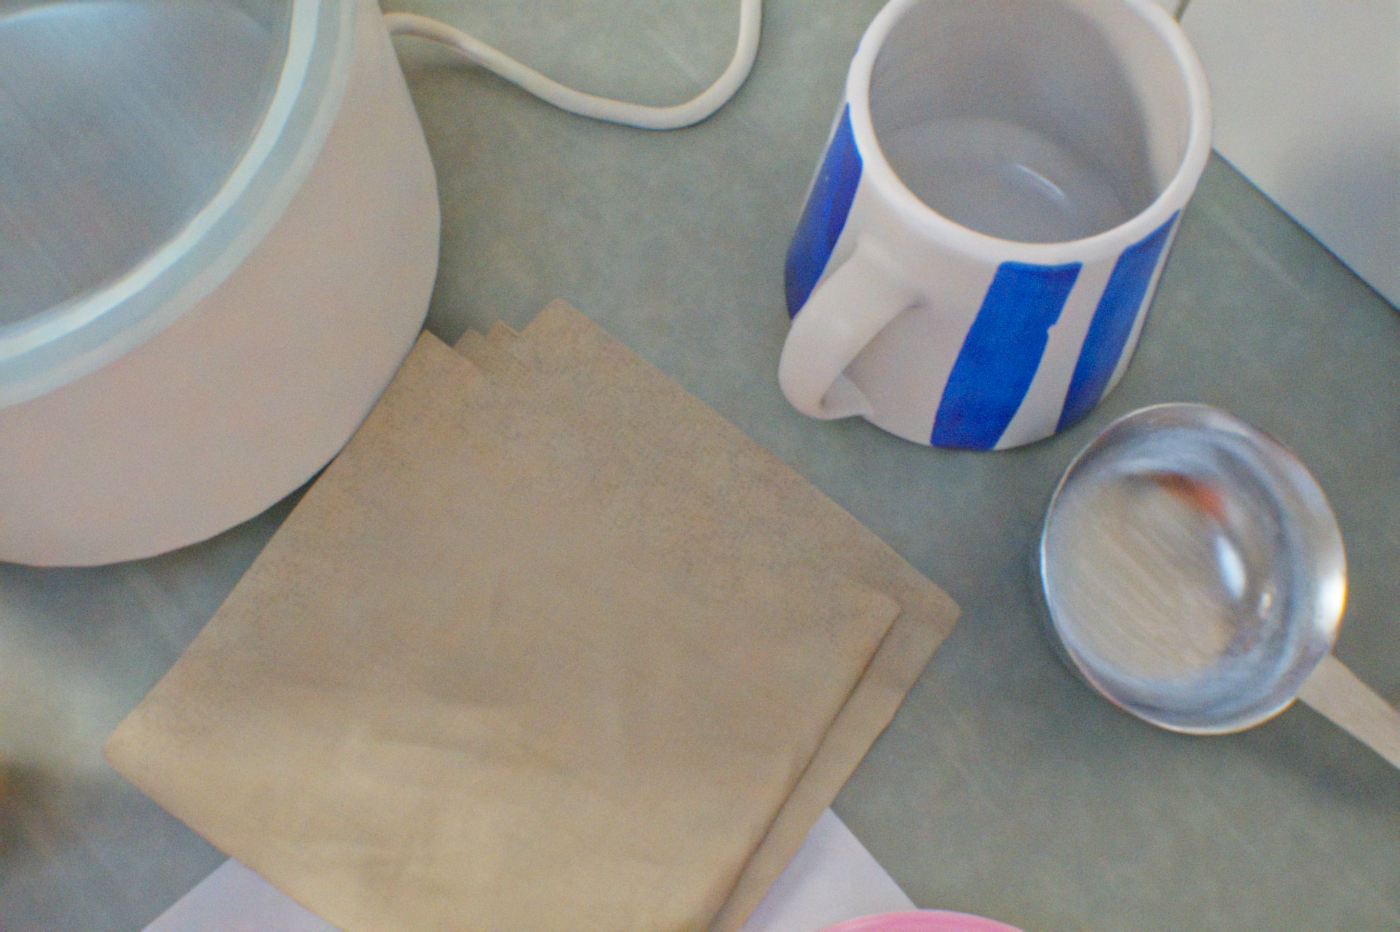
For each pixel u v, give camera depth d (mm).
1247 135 398
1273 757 359
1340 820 353
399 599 372
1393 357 393
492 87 428
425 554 376
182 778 352
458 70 430
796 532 378
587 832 351
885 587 372
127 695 369
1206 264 404
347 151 302
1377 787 356
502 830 351
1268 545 365
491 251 410
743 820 347
